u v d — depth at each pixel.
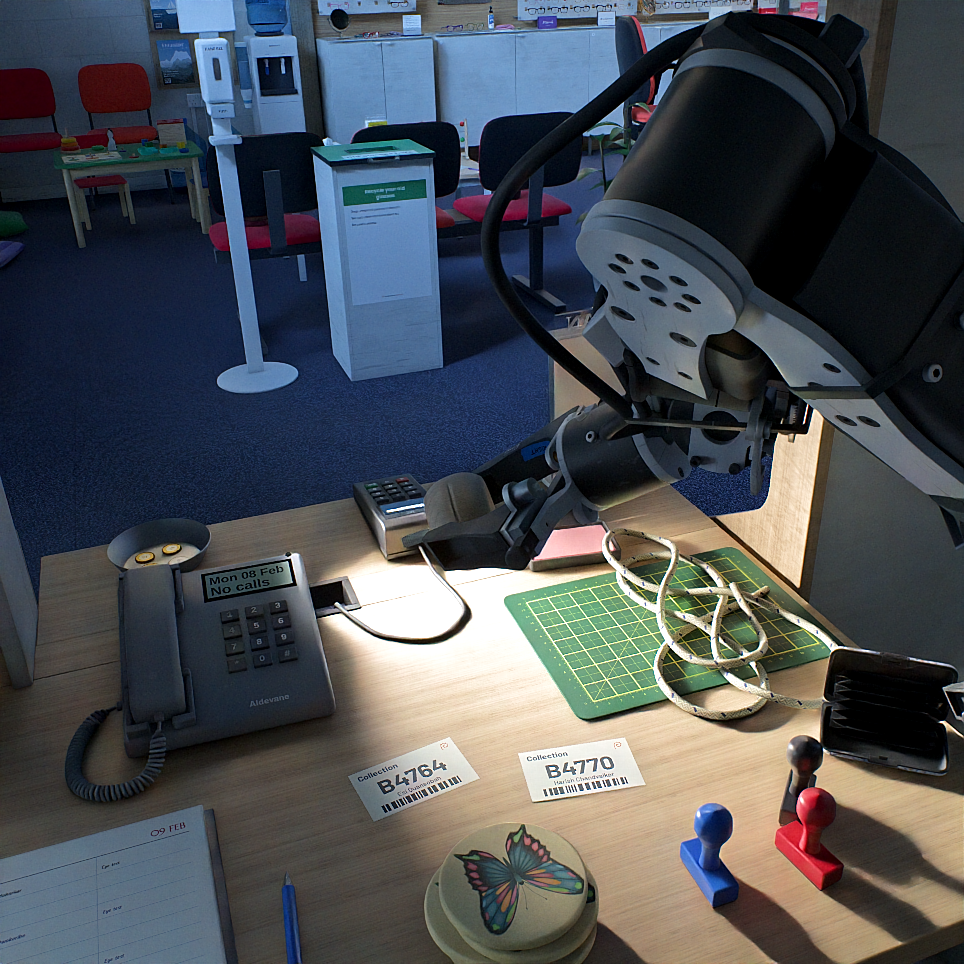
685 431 0.519
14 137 6.364
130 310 4.558
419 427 3.323
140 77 6.665
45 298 4.761
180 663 0.951
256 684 0.937
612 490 0.551
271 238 3.770
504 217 4.133
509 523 0.538
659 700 0.950
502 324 4.252
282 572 1.043
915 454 0.352
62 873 0.770
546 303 4.410
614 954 0.711
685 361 0.373
